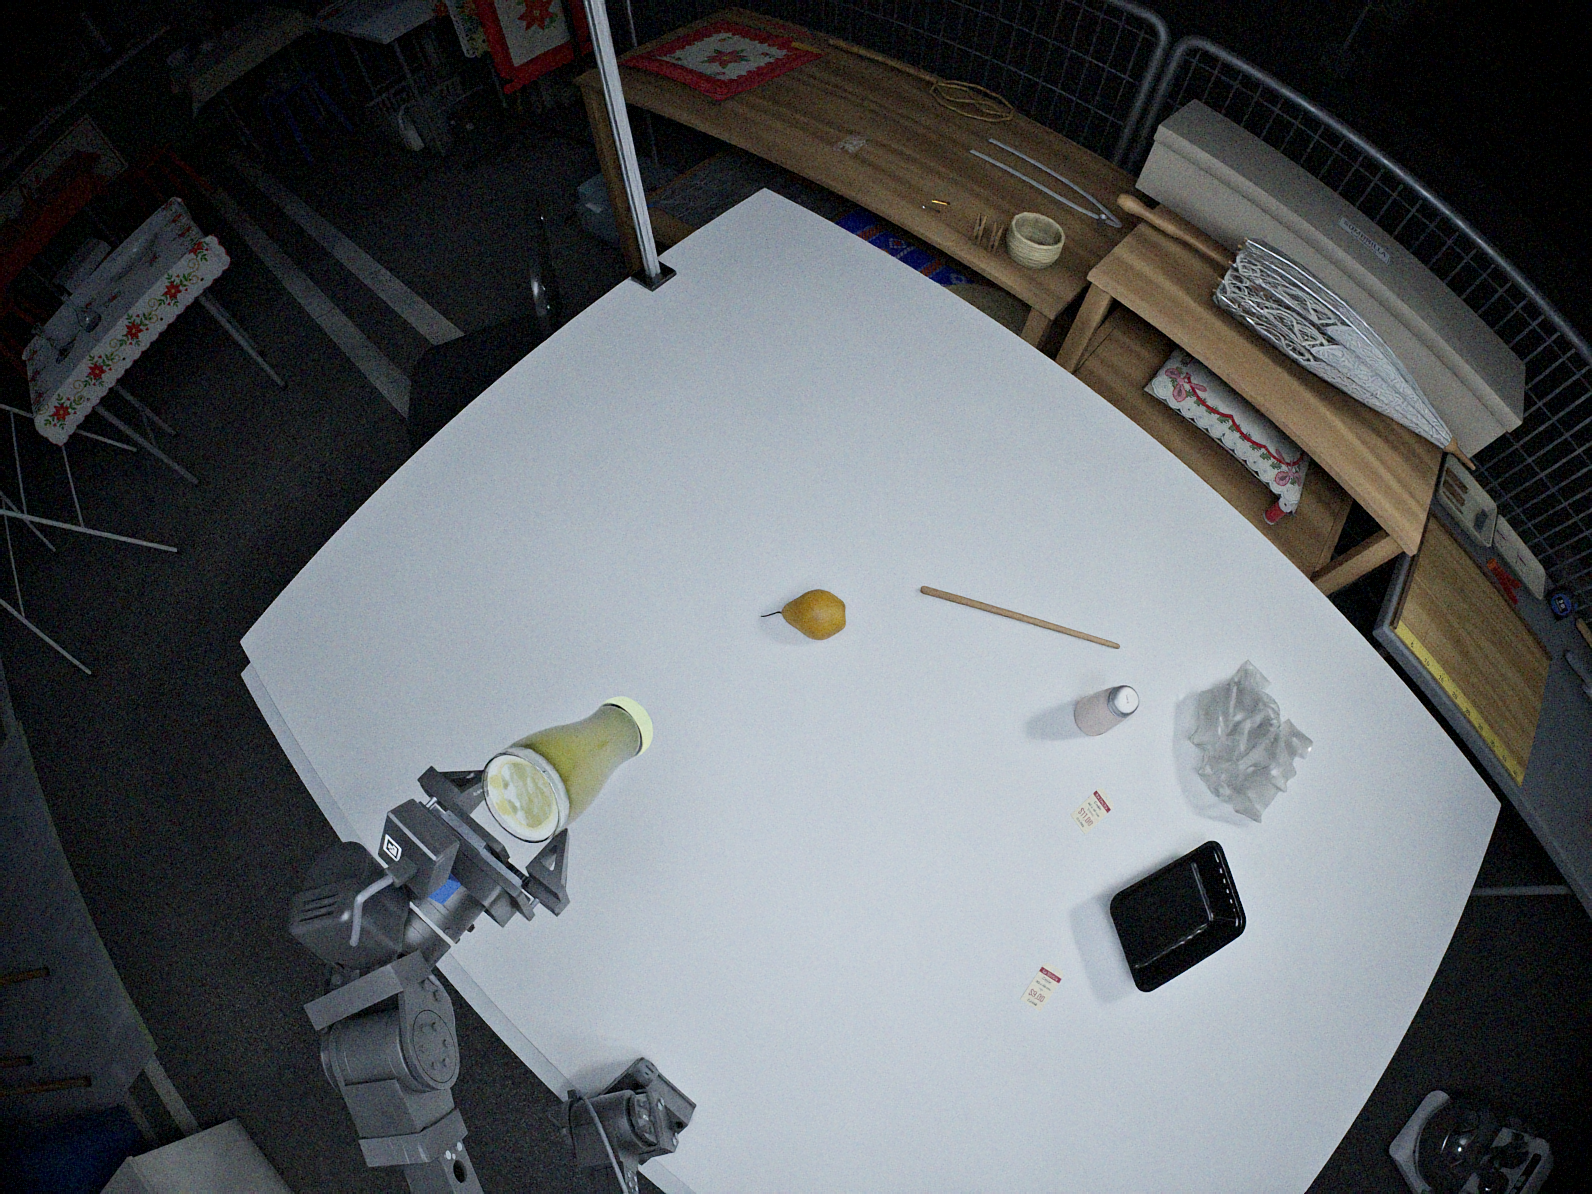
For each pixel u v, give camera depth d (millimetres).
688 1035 759
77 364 1243
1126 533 948
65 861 1529
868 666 896
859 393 1025
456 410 1403
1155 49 968
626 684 895
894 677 891
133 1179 874
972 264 1106
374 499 994
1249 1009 731
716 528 959
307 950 1489
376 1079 312
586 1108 587
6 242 1697
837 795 847
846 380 1033
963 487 972
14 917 1450
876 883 813
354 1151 1314
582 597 933
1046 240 1099
